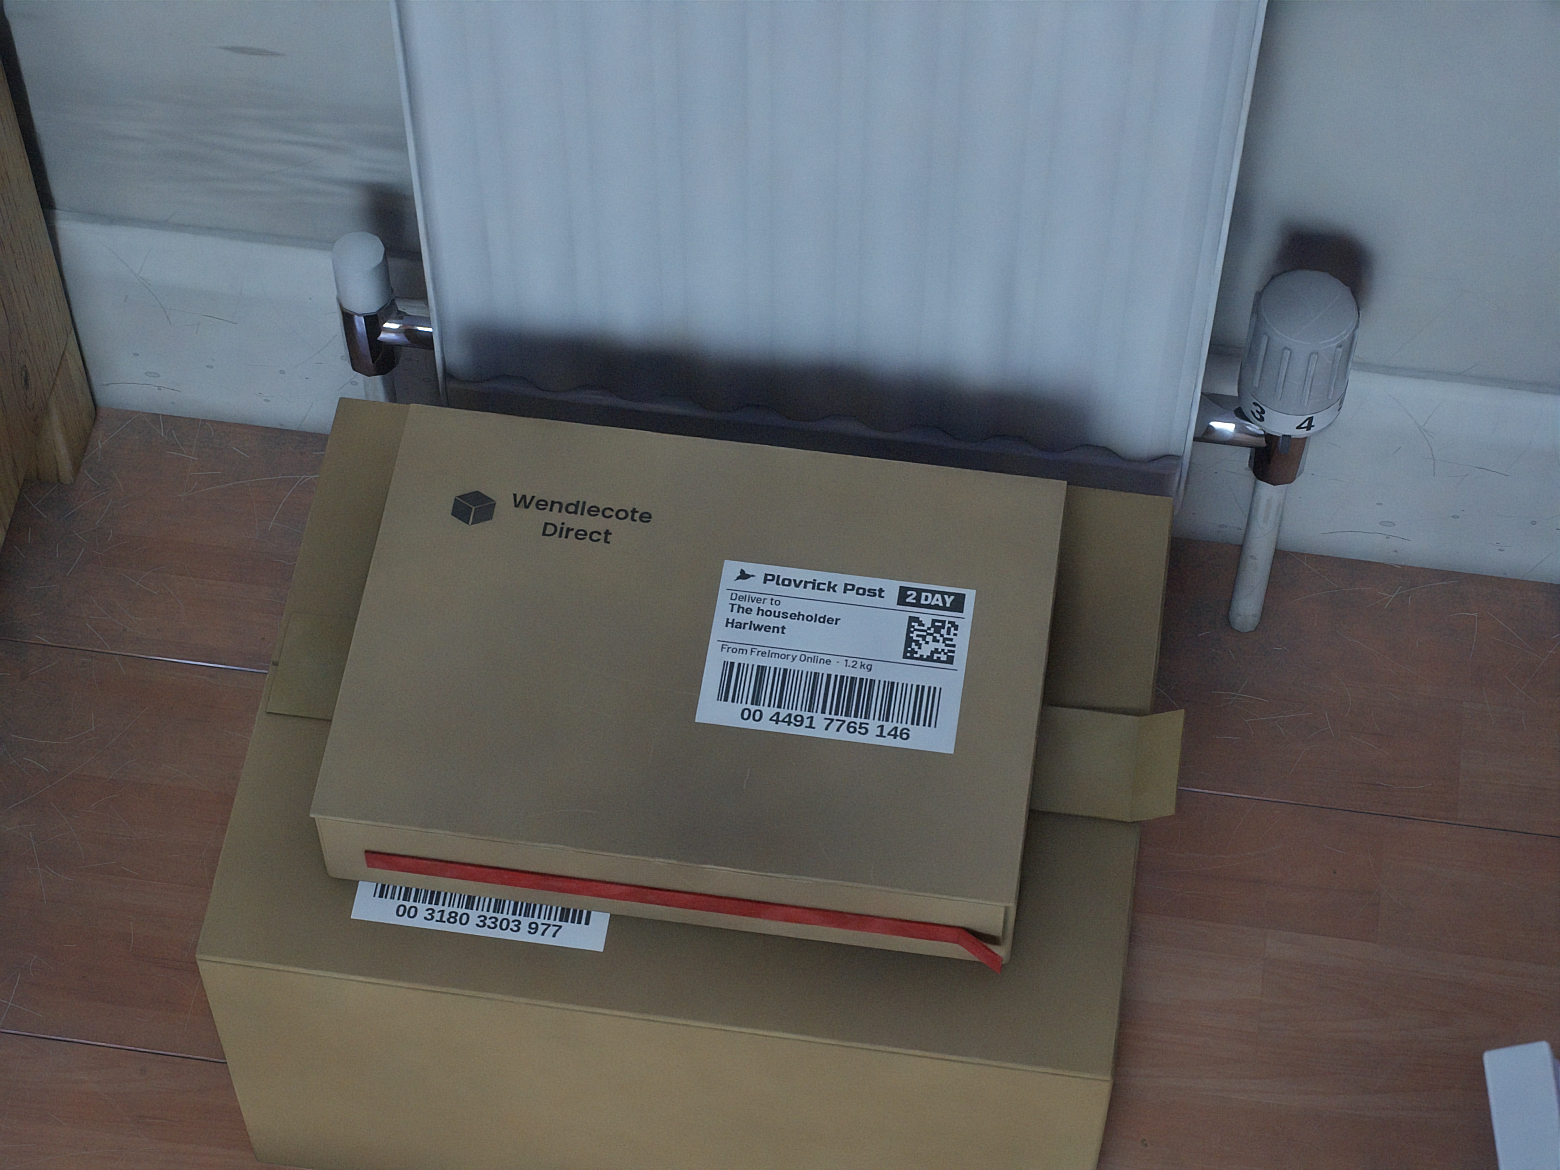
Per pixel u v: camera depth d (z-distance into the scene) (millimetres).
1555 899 1641
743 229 1474
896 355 1524
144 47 1574
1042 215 1440
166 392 1770
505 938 1406
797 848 1360
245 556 1741
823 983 1397
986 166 1411
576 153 1450
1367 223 1554
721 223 1466
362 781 1376
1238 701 1698
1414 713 1694
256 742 1454
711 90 1397
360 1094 1492
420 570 1428
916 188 1433
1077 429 1555
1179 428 1547
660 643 1409
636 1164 1511
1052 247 1452
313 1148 1548
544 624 1414
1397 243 1562
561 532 1437
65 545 1745
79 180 1662
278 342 1720
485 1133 1507
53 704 1696
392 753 1383
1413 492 1687
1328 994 1615
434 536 1436
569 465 1455
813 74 1380
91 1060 1598
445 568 1428
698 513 1442
